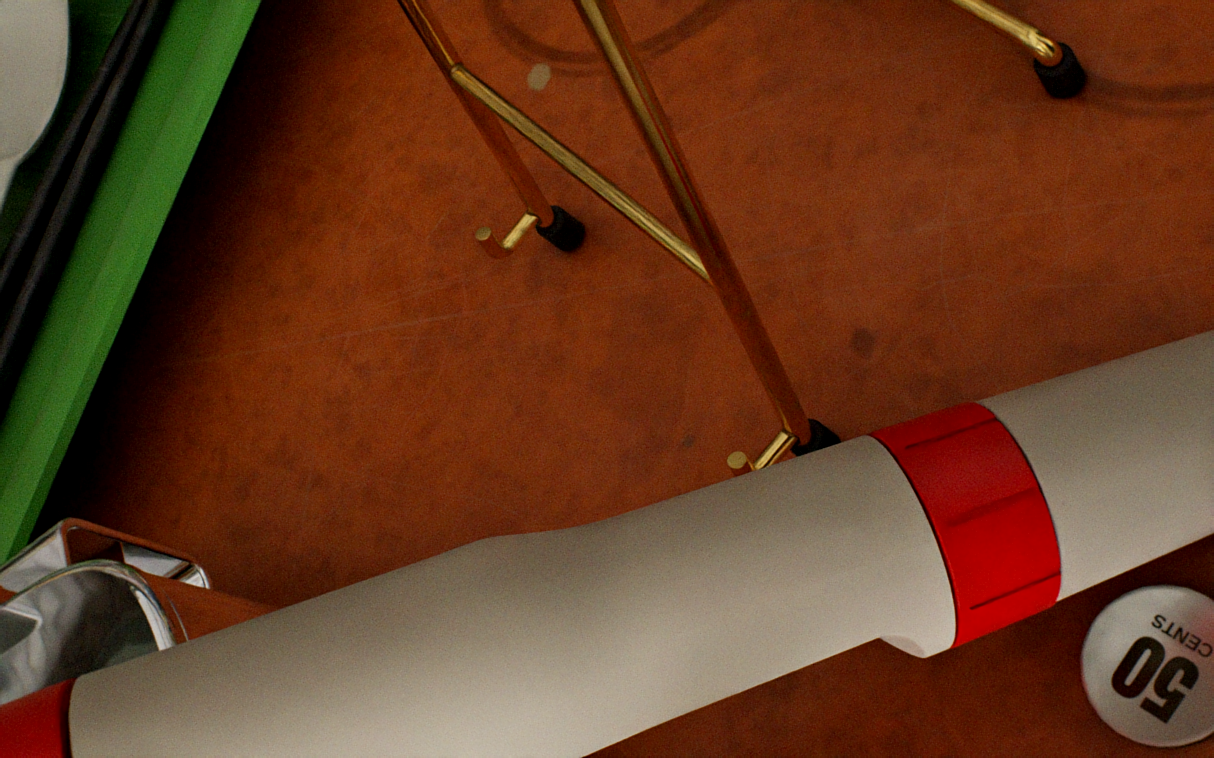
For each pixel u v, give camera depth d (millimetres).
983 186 260
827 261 270
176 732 177
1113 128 252
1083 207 250
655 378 280
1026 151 258
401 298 318
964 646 236
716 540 188
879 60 279
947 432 197
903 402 254
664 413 277
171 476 335
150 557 296
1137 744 219
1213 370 199
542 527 282
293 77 359
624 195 231
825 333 266
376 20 351
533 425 291
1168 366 201
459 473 296
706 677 185
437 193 323
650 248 291
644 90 181
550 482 285
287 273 338
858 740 239
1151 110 249
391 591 188
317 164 345
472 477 294
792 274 273
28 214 373
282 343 332
